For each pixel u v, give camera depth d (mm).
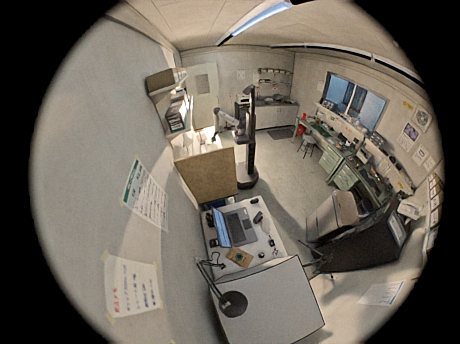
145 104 470
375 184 1209
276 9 294
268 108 3015
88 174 147
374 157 1369
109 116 221
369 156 1338
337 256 909
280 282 452
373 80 840
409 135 564
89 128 147
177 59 1483
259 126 3405
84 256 79
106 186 203
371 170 1385
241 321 330
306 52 1861
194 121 3080
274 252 951
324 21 304
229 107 3237
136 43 264
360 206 1768
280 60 2383
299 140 3207
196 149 1847
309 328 241
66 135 79
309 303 345
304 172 2448
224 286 459
